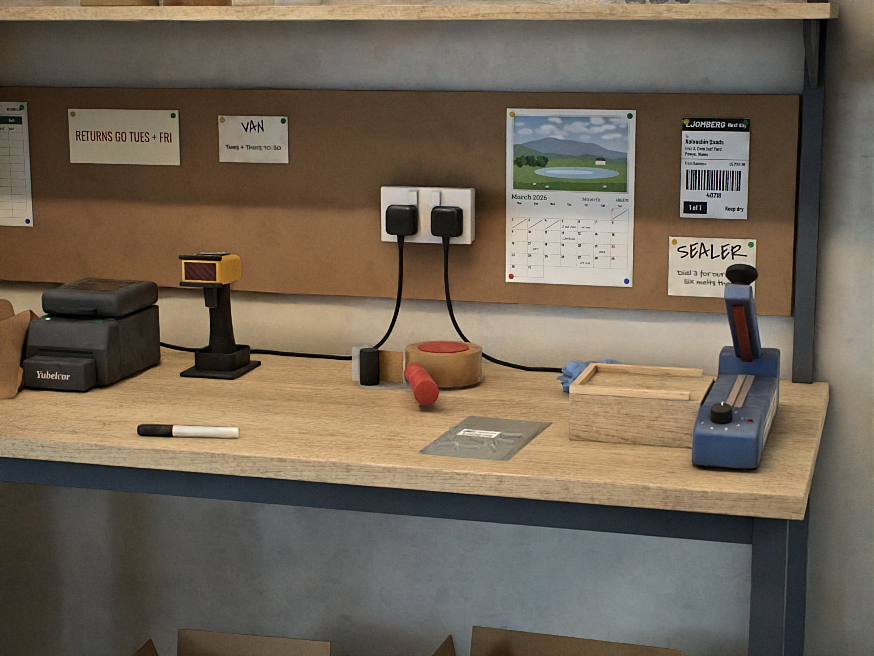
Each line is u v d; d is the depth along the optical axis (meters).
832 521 2.502
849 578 2.511
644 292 2.500
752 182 2.424
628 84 2.465
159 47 2.665
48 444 2.146
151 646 2.600
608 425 2.111
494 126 2.517
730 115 2.415
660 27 2.436
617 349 2.546
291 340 2.696
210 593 2.826
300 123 2.604
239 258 2.517
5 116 2.745
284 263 2.656
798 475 1.965
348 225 2.613
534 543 2.644
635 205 2.479
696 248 2.464
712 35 2.418
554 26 2.480
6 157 2.759
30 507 2.895
